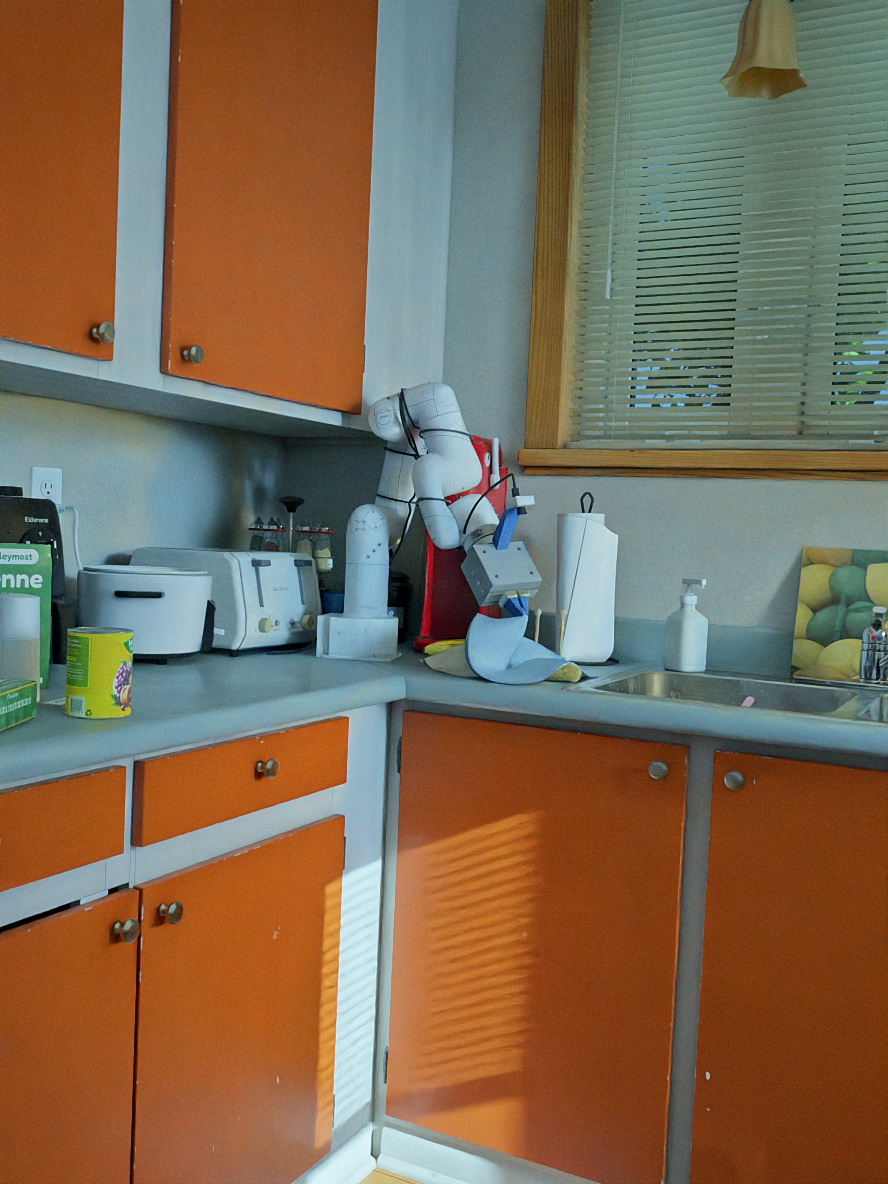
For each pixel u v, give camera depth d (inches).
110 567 78.08
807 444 84.18
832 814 62.43
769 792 63.98
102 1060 52.86
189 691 62.71
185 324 67.22
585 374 92.60
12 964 47.74
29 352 58.10
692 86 88.37
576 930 69.55
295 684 67.47
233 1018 61.59
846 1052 62.39
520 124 93.65
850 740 60.34
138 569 79.26
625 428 91.28
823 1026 62.93
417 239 92.16
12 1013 47.91
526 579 77.54
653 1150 67.63
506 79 94.13
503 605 77.42
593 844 68.91
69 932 50.50
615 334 96.06
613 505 90.75
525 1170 72.26
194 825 57.65
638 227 90.25
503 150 94.41
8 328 55.91
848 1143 62.46
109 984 52.95
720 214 87.59
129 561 88.03
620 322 91.08
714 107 87.28
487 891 72.29
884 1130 61.58
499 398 95.12
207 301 68.82
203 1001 59.20
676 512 88.40
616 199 90.64
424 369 94.56
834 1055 62.69
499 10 94.27
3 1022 47.51
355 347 83.66
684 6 87.98
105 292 61.43
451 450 79.92
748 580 85.97
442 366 97.30
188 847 58.52
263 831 64.21
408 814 74.82
